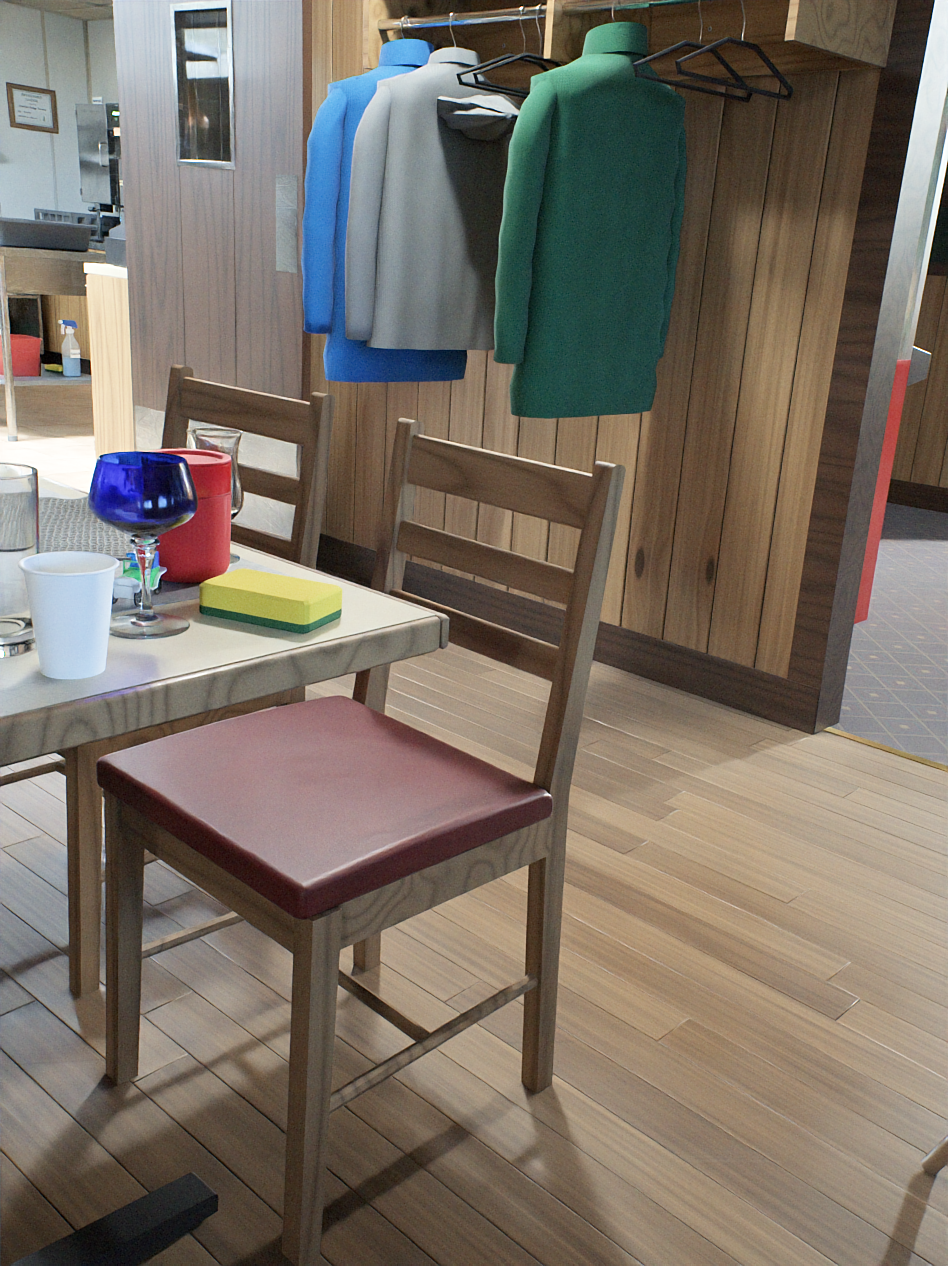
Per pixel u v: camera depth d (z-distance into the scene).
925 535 5.432
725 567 3.107
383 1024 1.790
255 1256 1.393
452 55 2.936
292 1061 1.329
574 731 1.534
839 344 2.803
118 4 4.137
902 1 2.604
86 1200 1.458
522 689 3.180
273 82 3.732
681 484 3.157
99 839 1.771
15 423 6.079
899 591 4.442
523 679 3.255
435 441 1.678
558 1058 1.743
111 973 1.609
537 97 2.533
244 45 3.785
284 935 1.313
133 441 4.937
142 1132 1.563
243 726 1.623
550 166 2.584
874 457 2.889
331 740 1.598
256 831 1.353
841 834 2.494
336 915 1.284
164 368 4.351
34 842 2.246
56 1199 1.458
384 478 3.935
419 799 1.444
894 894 2.272
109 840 1.558
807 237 2.819
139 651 1.013
